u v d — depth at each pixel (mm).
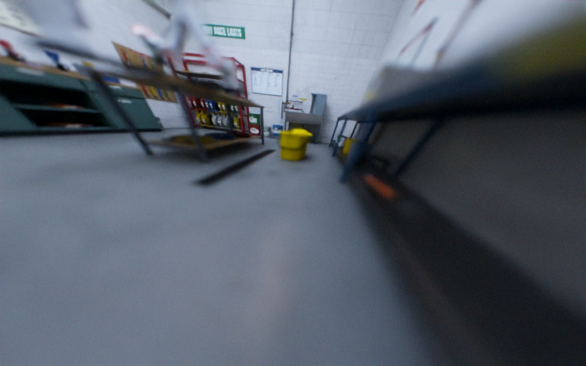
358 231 659
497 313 279
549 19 183
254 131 3612
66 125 1637
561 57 178
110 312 314
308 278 432
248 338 301
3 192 630
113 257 424
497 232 509
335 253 529
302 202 842
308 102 3249
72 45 612
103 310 316
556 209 403
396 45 1921
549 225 408
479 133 648
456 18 967
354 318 354
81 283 357
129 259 424
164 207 660
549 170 432
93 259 413
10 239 439
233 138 1826
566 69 268
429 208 664
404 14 1924
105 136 1779
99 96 1761
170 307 333
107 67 2064
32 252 412
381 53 2534
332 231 639
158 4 2355
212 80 3210
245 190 899
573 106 383
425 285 315
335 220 716
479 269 372
